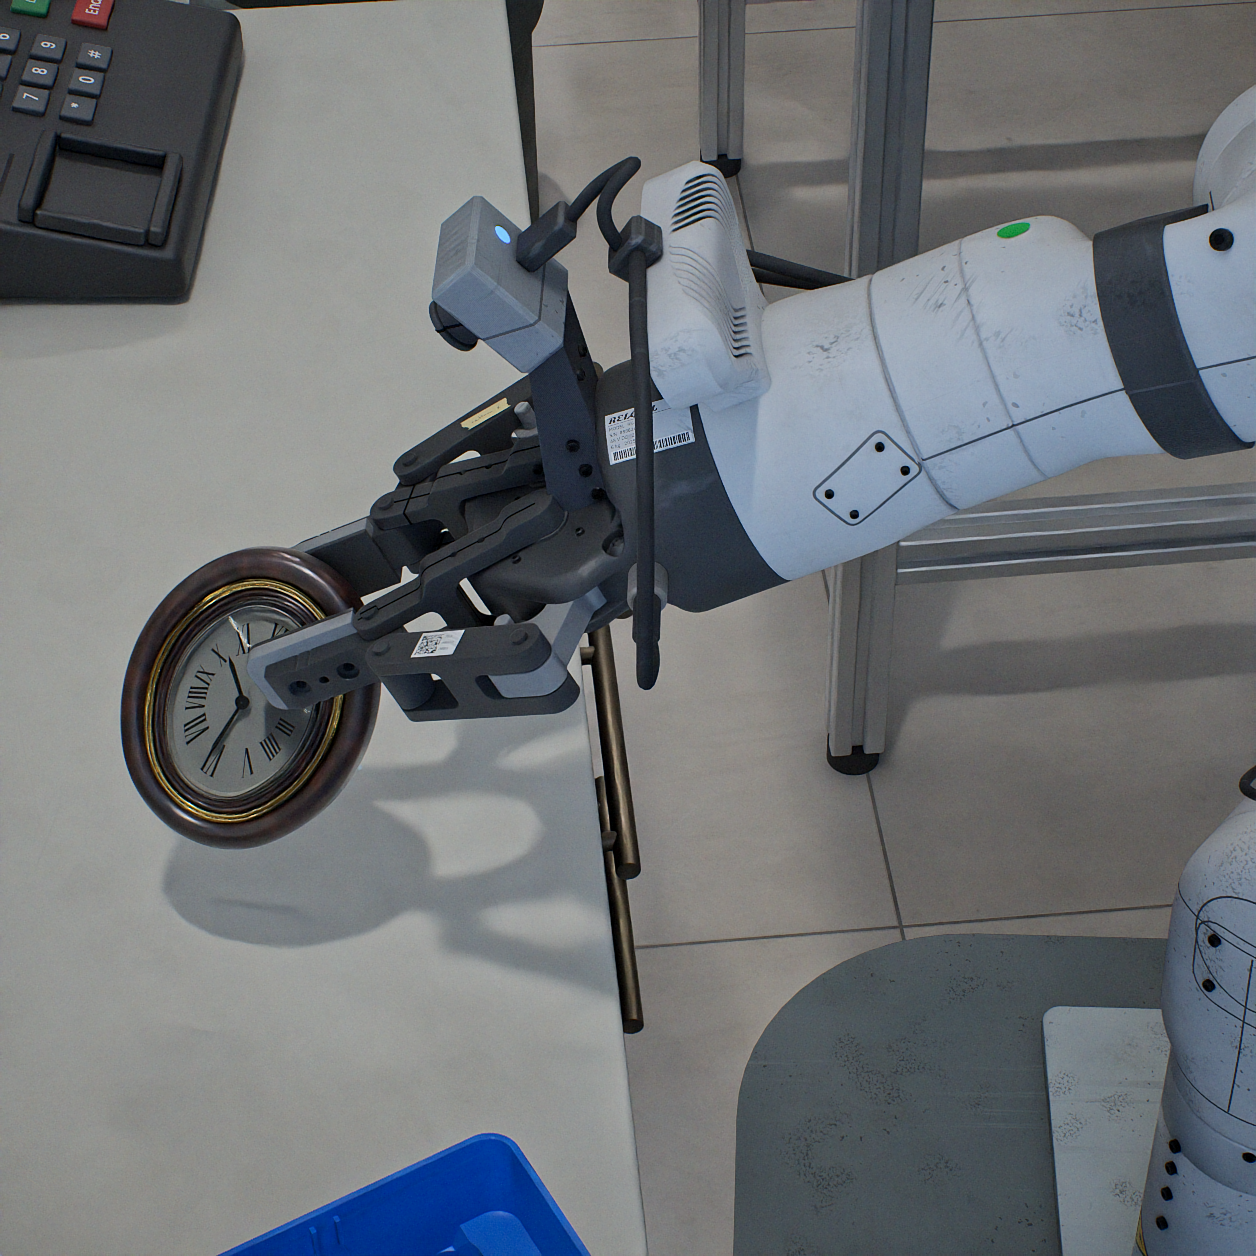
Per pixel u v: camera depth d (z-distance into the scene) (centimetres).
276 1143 80.6
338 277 113.5
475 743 92.9
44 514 102.3
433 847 89.4
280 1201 79.1
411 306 111.9
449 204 117.4
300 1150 80.4
